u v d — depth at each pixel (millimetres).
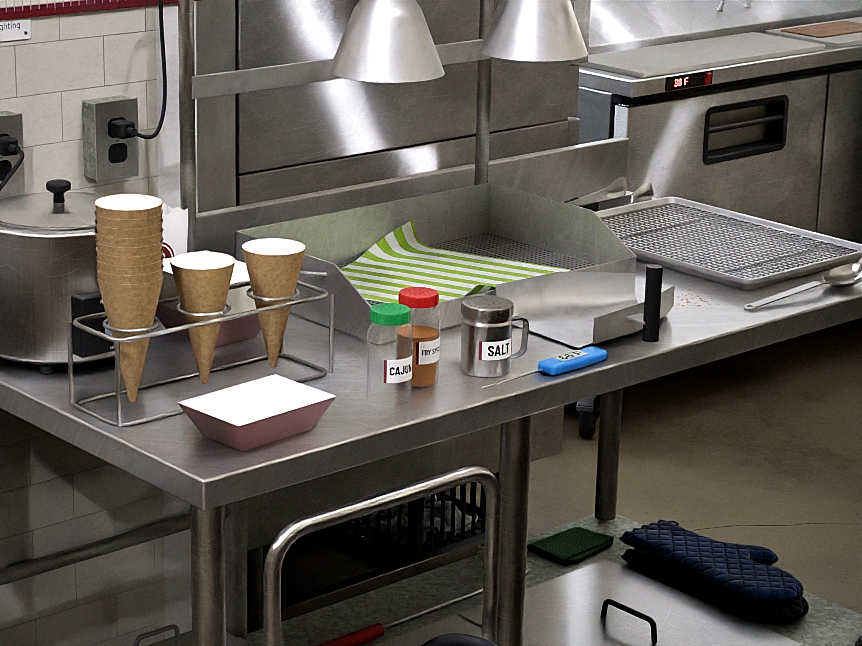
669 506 4799
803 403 5513
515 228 3493
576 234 3387
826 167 5472
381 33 2950
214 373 2837
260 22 3485
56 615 3305
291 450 2561
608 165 3871
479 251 3421
